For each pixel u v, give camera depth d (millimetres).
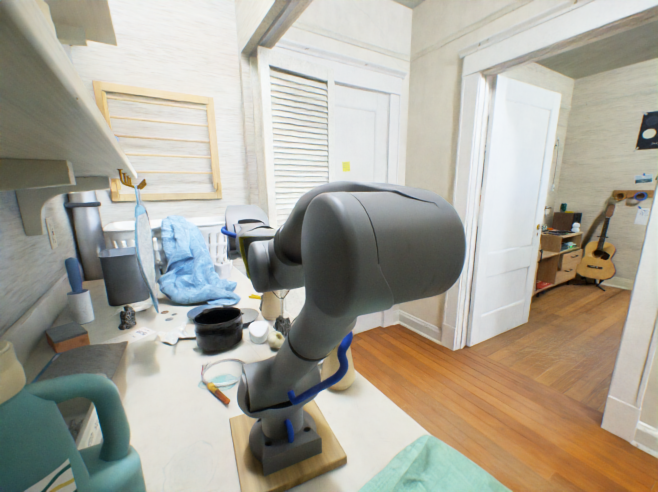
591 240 3929
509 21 1734
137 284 1058
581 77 3795
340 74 2055
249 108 1656
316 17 1915
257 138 1671
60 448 277
